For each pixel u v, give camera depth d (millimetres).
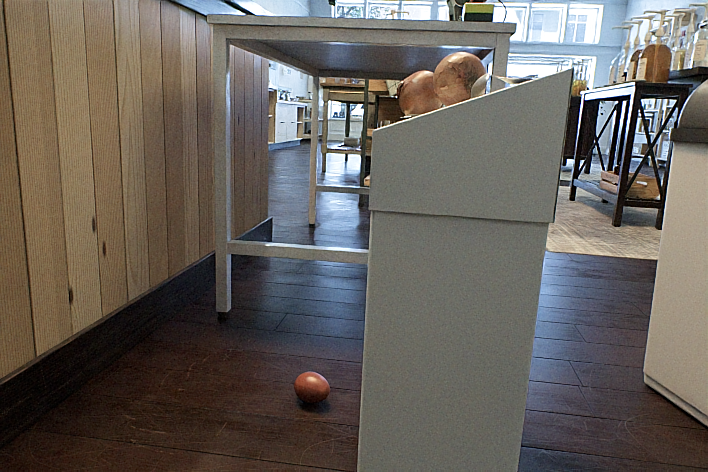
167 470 826
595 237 2693
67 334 1022
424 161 619
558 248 2414
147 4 1215
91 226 1072
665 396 1110
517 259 629
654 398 1118
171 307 1412
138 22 1184
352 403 1043
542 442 945
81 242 1044
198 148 1541
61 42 947
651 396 1126
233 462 852
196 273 1553
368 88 3154
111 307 1164
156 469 827
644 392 1142
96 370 1098
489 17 1258
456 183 618
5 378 862
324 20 1230
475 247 634
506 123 596
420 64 1988
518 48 10889
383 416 699
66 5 952
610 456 914
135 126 1203
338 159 6689
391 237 647
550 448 929
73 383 1026
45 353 954
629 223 3138
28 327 919
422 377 679
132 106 1185
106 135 1100
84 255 1056
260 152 2113
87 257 1066
